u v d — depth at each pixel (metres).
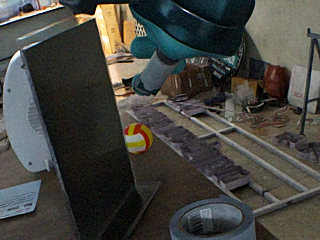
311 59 2.619
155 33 0.330
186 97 3.797
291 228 2.023
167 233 0.687
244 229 0.570
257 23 3.536
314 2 2.743
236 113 3.408
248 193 2.365
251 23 3.624
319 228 1.974
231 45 0.333
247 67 3.993
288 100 3.361
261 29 3.516
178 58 0.337
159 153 0.947
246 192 2.378
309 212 2.096
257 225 0.653
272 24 3.335
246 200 2.310
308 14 2.860
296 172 2.446
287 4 3.039
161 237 0.681
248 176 2.399
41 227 0.788
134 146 0.934
